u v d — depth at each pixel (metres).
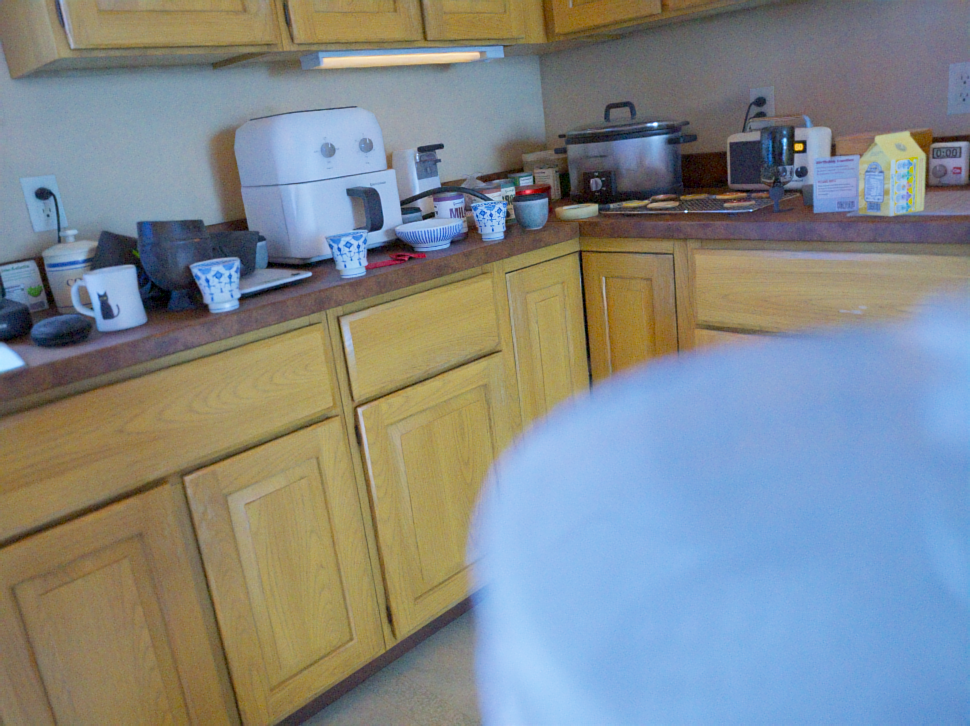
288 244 1.749
